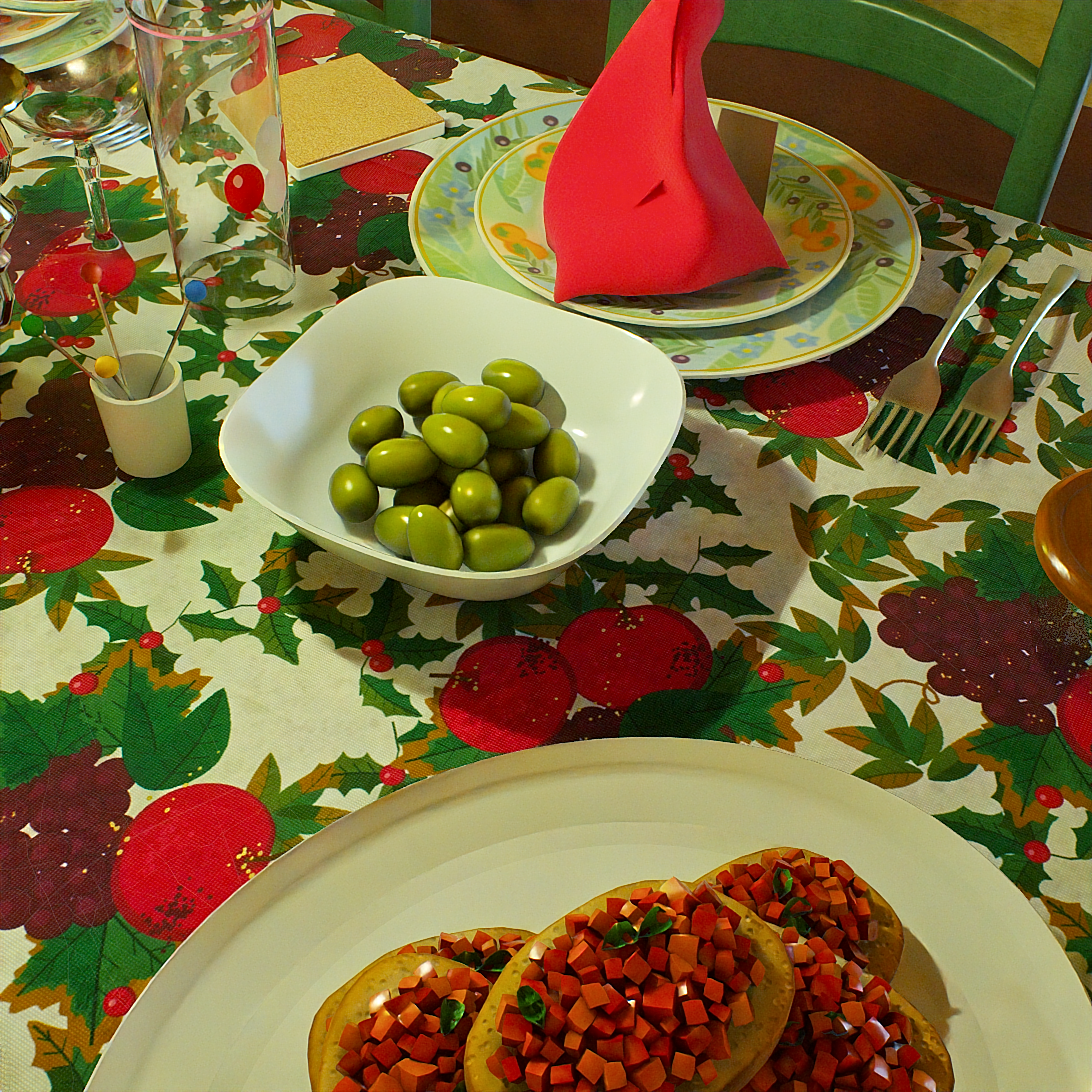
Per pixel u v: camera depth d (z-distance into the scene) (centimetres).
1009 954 44.8
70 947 45.2
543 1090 33.3
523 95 86.4
